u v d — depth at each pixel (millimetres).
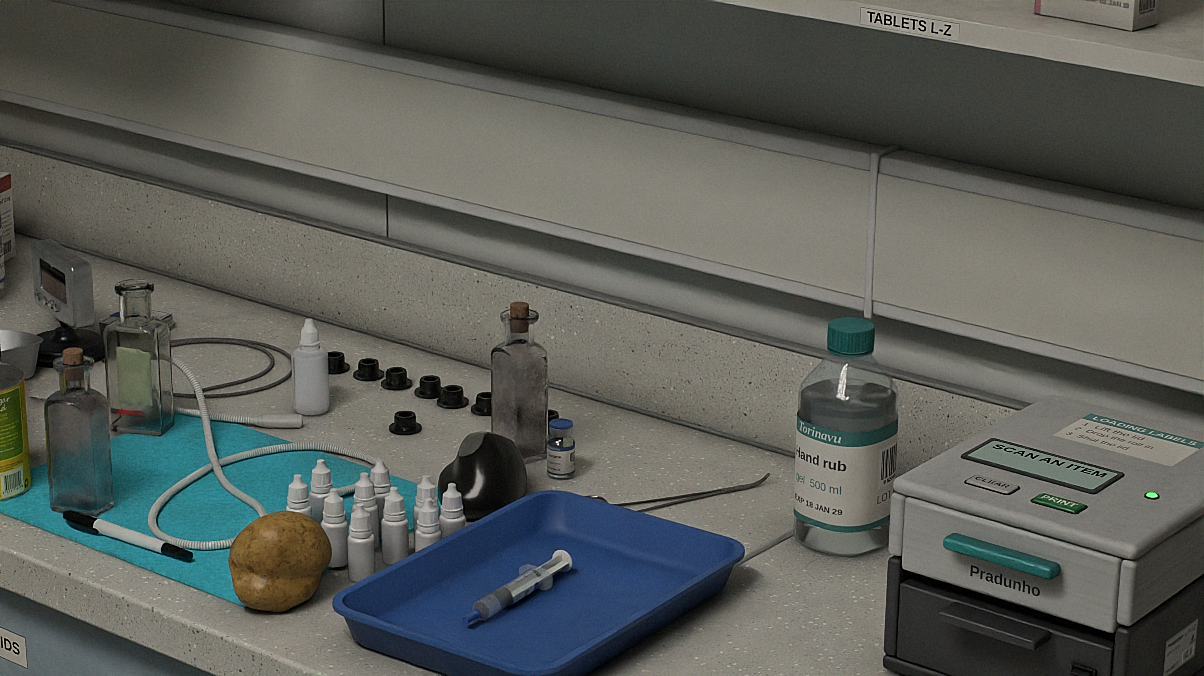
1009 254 2181
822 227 2292
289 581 2077
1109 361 2150
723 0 2050
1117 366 2146
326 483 2207
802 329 2380
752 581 2153
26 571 2190
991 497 1913
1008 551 1888
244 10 2722
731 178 2340
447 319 2638
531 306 2563
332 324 2738
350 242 2696
